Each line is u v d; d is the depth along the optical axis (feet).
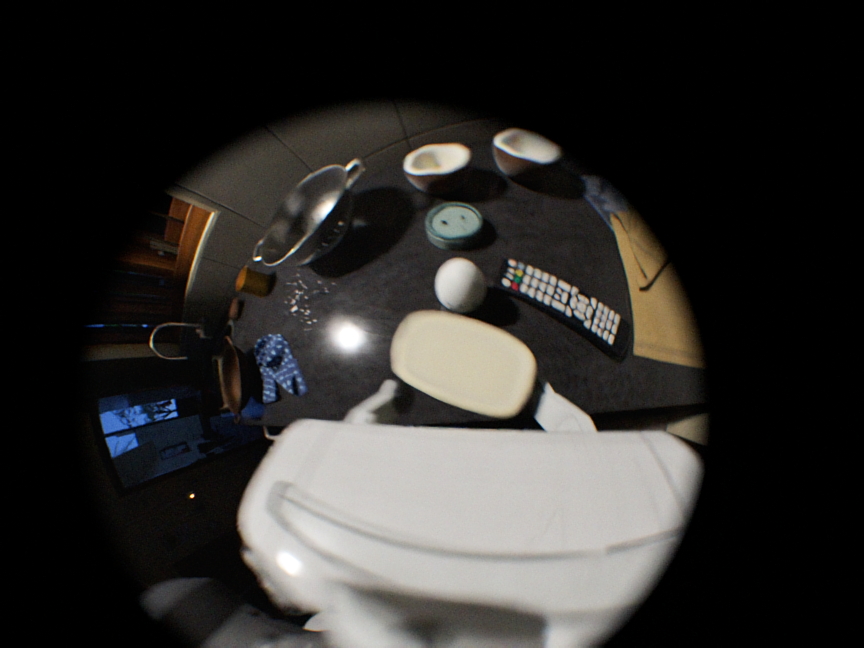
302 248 0.503
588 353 0.380
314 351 0.908
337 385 0.888
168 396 2.658
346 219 0.491
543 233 0.308
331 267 0.742
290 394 1.083
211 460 4.526
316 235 0.466
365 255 0.652
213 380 2.202
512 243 0.389
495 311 0.516
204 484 4.041
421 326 0.221
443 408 0.694
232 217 0.434
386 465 0.171
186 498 3.155
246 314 1.225
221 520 4.265
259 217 0.550
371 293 0.696
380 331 0.726
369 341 0.758
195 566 2.345
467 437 0.164
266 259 0.605
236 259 0.834
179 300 0.993
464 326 0.196
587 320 0.316
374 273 0.663
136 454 3.262
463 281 0.373
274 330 1.043
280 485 0.197
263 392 1.214
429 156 0.241
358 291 0.718
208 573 2.646
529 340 0.488
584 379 0.411
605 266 0.222
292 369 1.002
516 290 0.424
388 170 0.416
